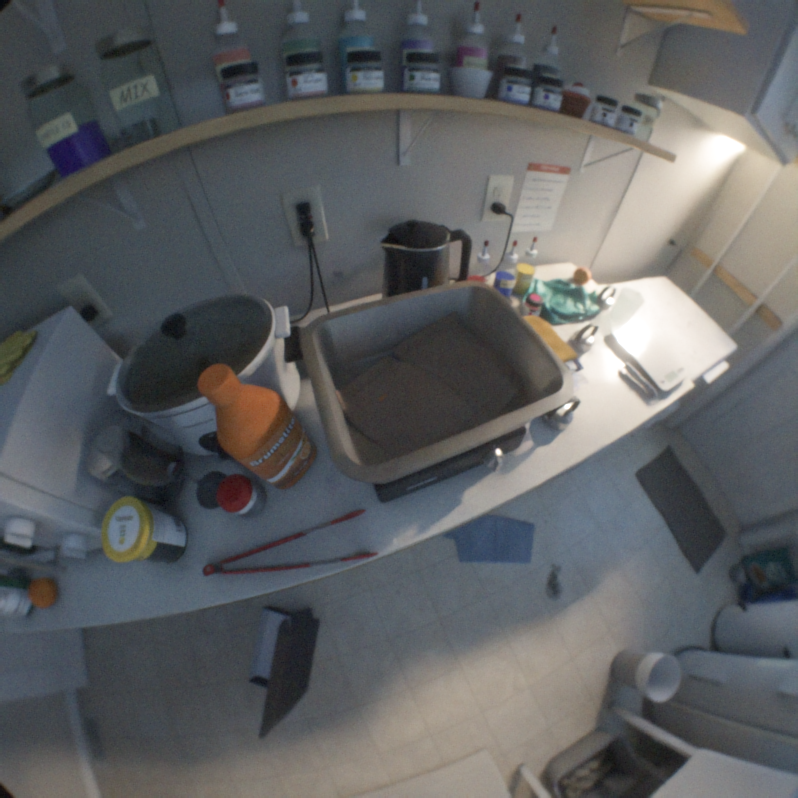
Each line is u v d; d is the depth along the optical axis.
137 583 0.313
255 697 0.759
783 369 0.827
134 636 0.792
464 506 0.430
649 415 0.534
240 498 0.361
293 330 0.466
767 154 0.397
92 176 0.164
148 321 0.501
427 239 0.458
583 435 0.505
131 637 0.785
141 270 0.414
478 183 0.568
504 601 1.046
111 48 0.098
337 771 0.615
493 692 0.828
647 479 1.343
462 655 0.922
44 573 0.272
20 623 0.202
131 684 0.659
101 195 0.277
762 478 0.999
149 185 0.314
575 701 0.775
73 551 0.242
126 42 0.103
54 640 0.547
